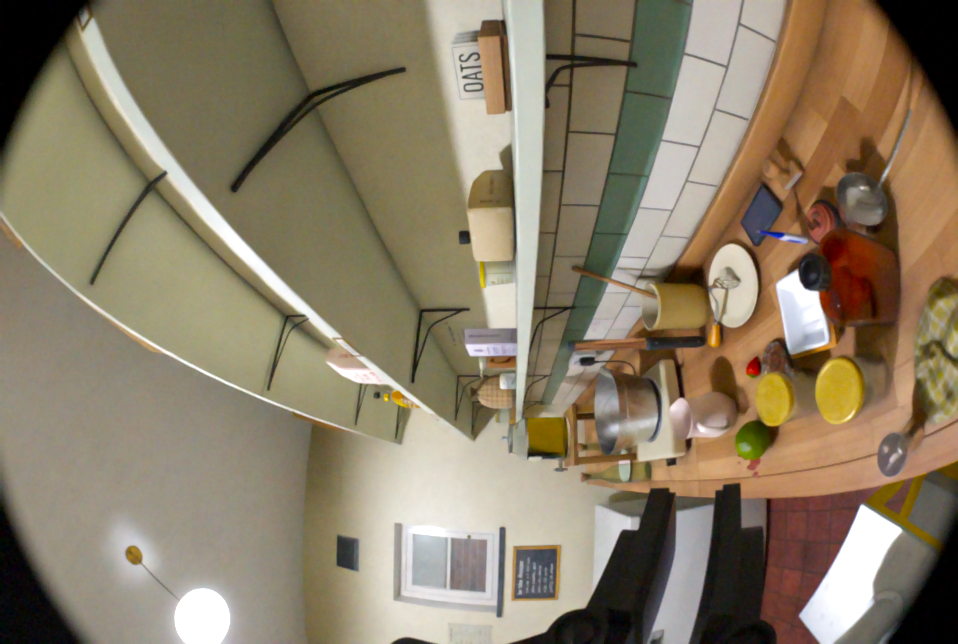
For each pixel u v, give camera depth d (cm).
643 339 63.7
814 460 25.4
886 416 13.1
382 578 159.6
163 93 10.8
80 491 31.1
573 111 35.8
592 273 67.6
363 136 40.3
